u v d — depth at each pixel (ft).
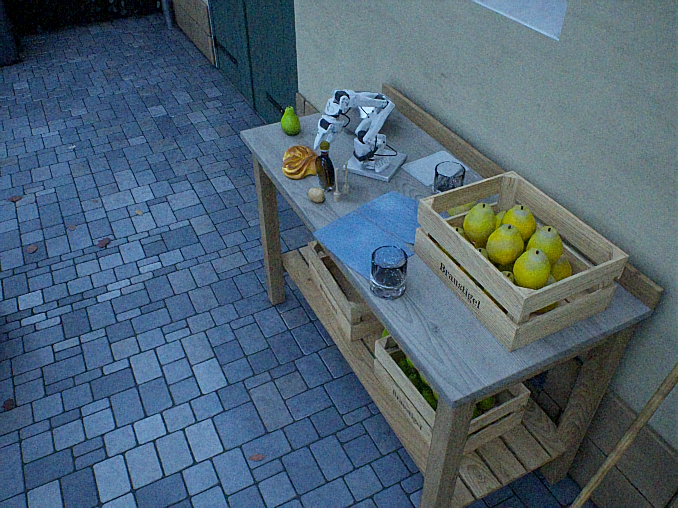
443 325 4.581
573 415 5.714
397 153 6.428
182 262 9.271
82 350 7.918
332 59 8.834
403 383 6.028
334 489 6.407
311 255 7.605
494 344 4.432
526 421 6.209
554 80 5.058
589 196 5.095
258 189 7.340
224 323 8.289
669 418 5.024
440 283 4.943
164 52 15.800
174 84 14.279
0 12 14.367
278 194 10.692
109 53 15.776
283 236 9.766
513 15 5.325
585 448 6.084
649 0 4.065
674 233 4.443
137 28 17.203
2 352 7.882
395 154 6.412
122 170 11.331
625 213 4.801
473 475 5.746
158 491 6.393
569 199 5.319
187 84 14.262
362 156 5.983
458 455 4.784
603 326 4.568
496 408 5.673
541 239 4.421
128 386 7.454
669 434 5.077
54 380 7.532
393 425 6.178
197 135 12.350
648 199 4.562
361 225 5.533
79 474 6.544
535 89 5.290
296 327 8.229
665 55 4.082
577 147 5.051
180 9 16.403
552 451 5.941
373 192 5.967
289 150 6.299
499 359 4.323
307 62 9.709
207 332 8.153
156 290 8.788
